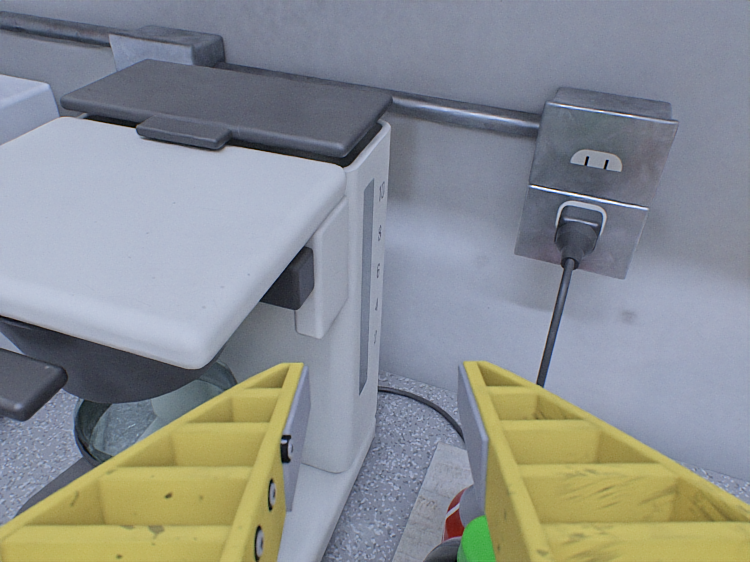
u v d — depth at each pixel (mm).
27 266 232
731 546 72
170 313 212
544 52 428
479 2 426
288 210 272
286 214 269
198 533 75
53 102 525
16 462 529
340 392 422
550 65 431
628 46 406
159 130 319
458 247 546
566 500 87
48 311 220
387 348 653
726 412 537
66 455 537
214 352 217
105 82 370
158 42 486
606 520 88
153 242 248
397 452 550
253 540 76
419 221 547
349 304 378
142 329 210
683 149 429
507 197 501
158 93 357
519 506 78
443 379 647
